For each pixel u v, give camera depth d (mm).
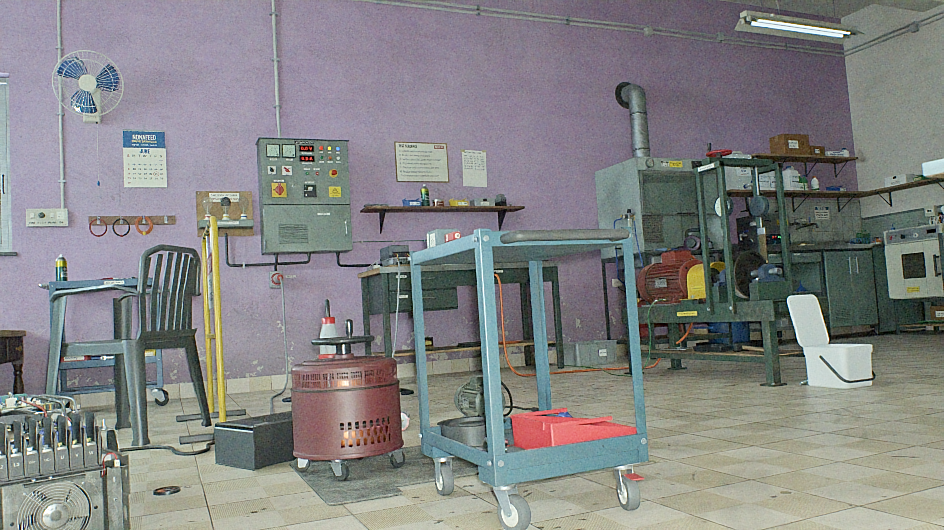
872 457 1912
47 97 4767
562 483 1868
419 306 1886
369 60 5658
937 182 6672
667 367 4936
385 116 5672
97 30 4917
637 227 5822
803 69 7478
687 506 1582
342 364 2045
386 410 2088
